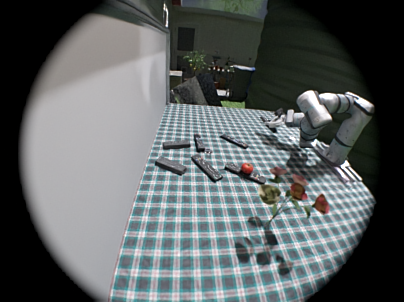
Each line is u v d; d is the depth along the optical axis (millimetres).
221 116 1435
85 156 291
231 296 388
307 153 1054
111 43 350
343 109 751
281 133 1271
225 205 645
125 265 426
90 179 311
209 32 5403
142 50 618
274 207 457
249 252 496
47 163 193
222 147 1006
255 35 5526
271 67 2155
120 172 478
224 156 928
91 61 280
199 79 2382
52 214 199
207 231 547
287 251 503
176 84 4236
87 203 298
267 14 2162
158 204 618
